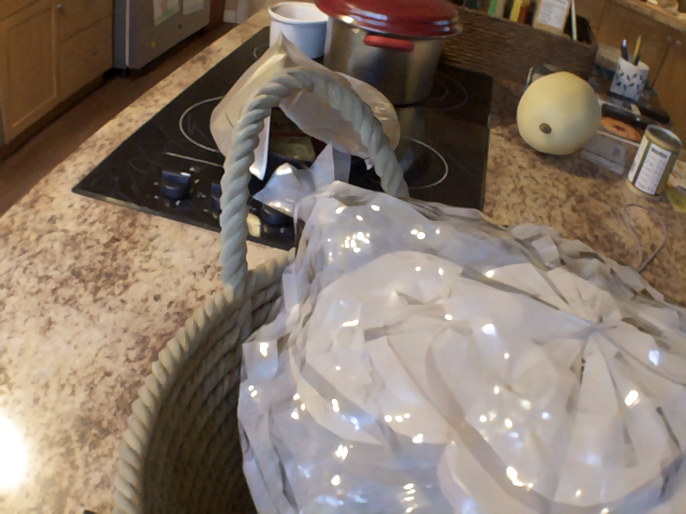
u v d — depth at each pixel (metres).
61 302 0.593
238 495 0.344
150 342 0.574
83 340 0.560
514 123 1.104
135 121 0.909
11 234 0.661
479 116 1.088
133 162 0.808
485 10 1.559
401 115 1.037
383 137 0.362
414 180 0.871
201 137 0.884
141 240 0.690
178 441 0.278
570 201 0.908
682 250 0.856
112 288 0.622
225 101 0.844
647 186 0.951
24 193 2.215
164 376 0.265
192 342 0.288
